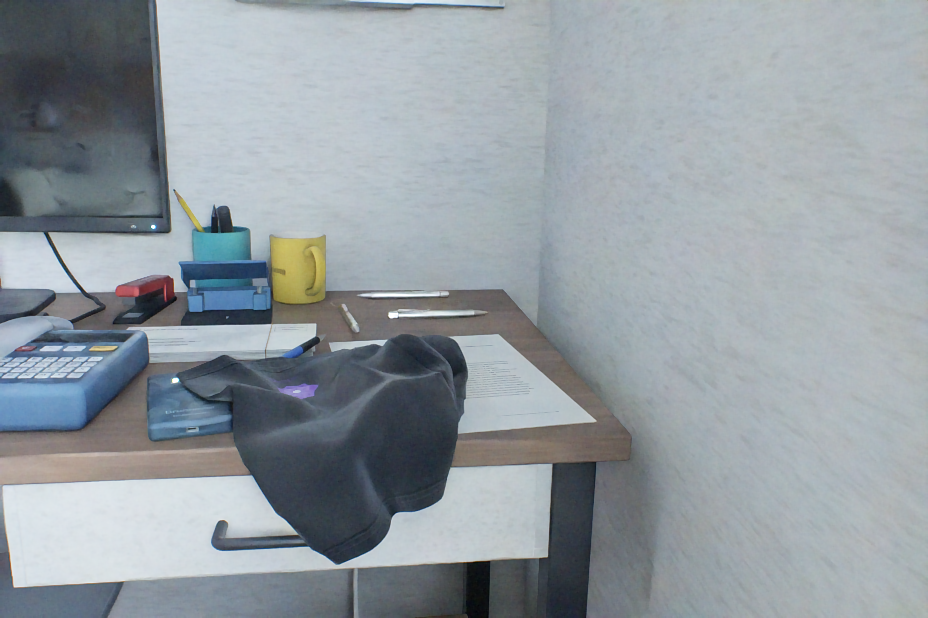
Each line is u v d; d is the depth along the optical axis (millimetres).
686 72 690
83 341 756
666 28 733
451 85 1167
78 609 851
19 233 1132
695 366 678
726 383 622
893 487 429
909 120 413
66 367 672
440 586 1364
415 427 636
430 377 682
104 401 684
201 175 1148
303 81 1137
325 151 1165
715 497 643
